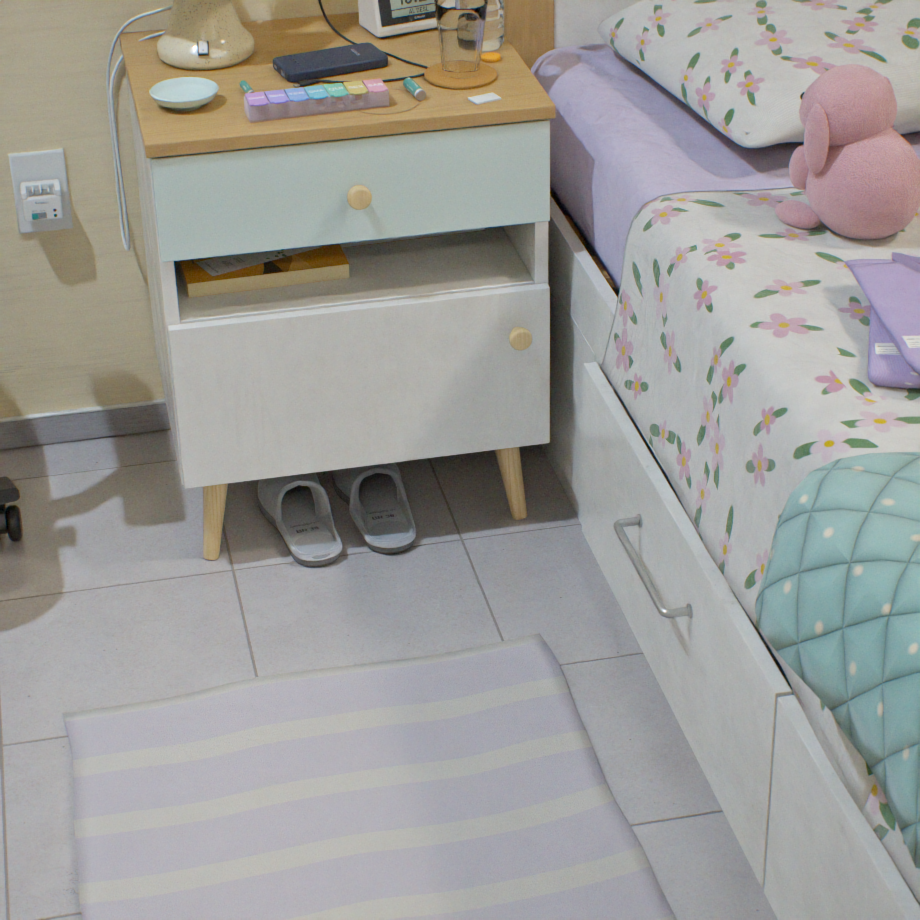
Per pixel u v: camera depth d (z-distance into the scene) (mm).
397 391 2696
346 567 2794
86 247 2964
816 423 1965
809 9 2654
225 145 2477
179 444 2684
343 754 2437
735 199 2421
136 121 2701
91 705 2540
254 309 2626
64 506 2945
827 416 1966
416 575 2774
